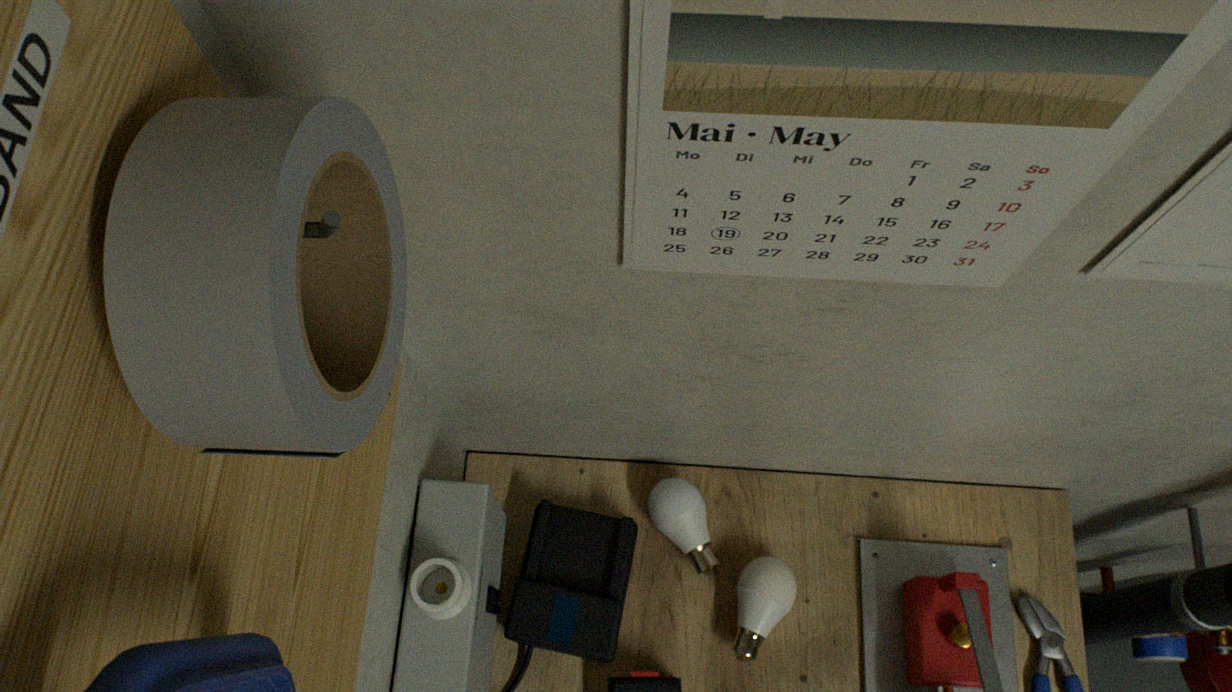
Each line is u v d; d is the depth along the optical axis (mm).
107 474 289
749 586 934
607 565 953
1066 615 964
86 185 269
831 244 516
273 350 260
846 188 460
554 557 957
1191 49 351
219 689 278
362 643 665
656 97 401
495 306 644
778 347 681
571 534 965
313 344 345
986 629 849
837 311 612
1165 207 458
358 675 659
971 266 530
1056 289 560
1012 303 583
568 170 470
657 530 1004
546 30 373
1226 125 400
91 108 269
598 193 489
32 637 254
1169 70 363
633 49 374
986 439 863
